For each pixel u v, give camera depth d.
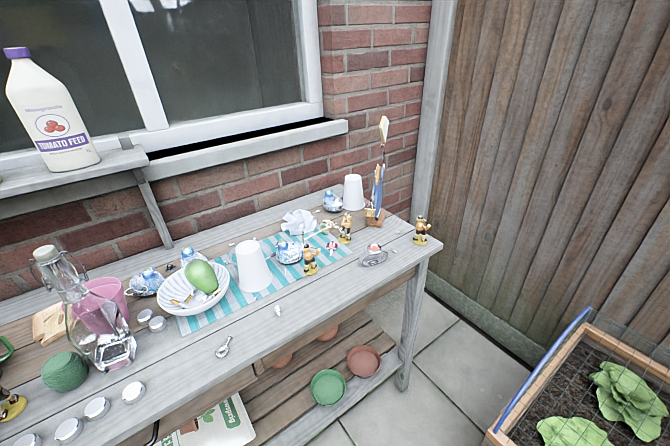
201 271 0.729
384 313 1.743
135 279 0.757
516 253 1.313
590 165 0.991
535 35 0.992
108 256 0.895
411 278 1.006
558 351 0.963
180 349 0.638
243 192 1.071
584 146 0.984
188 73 2.078
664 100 0.806
